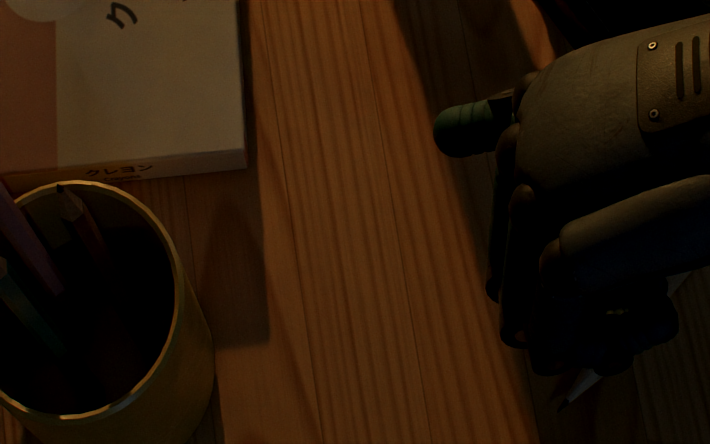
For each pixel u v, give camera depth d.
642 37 0.420
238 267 0.543
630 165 0.395
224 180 0.555
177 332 0.448
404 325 0.535
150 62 0.552
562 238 0.399
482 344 0.532
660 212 0.387
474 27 0.574
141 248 0.506
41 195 0.463
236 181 0.555
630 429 0.521
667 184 0.390
